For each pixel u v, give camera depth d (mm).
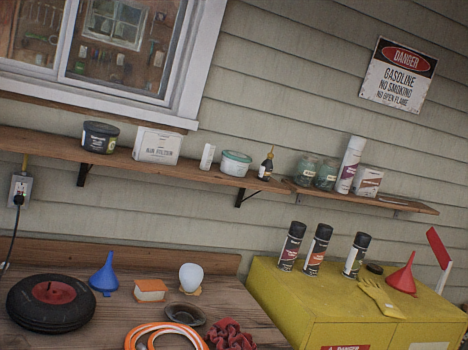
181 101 1573
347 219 2106
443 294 2593
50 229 1555
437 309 1942
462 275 2609
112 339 1292
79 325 1263
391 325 1759
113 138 1393
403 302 1910
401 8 1846
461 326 1956
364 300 1816
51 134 1448
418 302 1956
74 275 1556
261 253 1971
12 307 1219
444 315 1902
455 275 2581
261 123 1758
